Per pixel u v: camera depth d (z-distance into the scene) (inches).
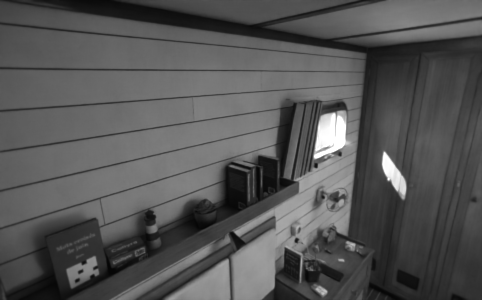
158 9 29.62
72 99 25.47
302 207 63.37
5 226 23.72
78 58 25.21
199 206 35.91
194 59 34.44
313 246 56.79
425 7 32.40
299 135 49.01
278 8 30.86
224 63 38.15
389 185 77.82
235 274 46.15
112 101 28.12
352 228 89.61
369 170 81.16
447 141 65.61
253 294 51.50
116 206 30.52
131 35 28.28
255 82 43.57
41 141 24.33
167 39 31.27
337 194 61.39
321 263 62.48
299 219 63.40
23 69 22.64
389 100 72.98
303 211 64.12
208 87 36.89
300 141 49.26
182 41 32.86
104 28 26.32
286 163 49.98
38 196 24.94
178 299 37.60
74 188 27.01
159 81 31.52
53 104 24.46
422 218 73.35
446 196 68.10
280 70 47.73
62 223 26.81
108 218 30.10
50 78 23.96
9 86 22.12
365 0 28.07
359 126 80.41
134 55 28.88
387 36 54.55
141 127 30.97
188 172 37.09
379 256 84.73
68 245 24.22
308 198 64.75
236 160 42.23
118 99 28.53
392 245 80.81
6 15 21.27
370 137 78.83
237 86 40.83
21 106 22.88
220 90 38.54
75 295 23.50
